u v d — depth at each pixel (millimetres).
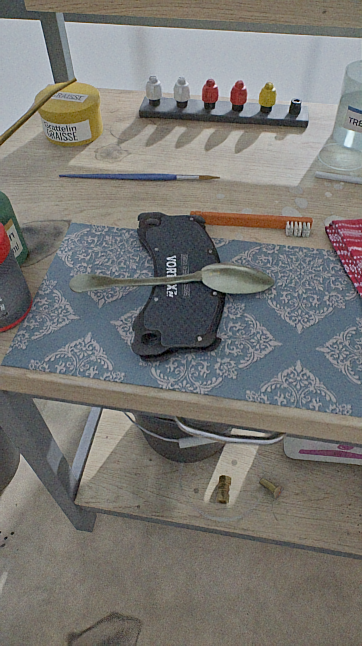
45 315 483
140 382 431
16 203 606
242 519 958
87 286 468
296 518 958
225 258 535
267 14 662
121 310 487
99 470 1026
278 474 1016
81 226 573
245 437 500
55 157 673
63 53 772
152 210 594
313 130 713
